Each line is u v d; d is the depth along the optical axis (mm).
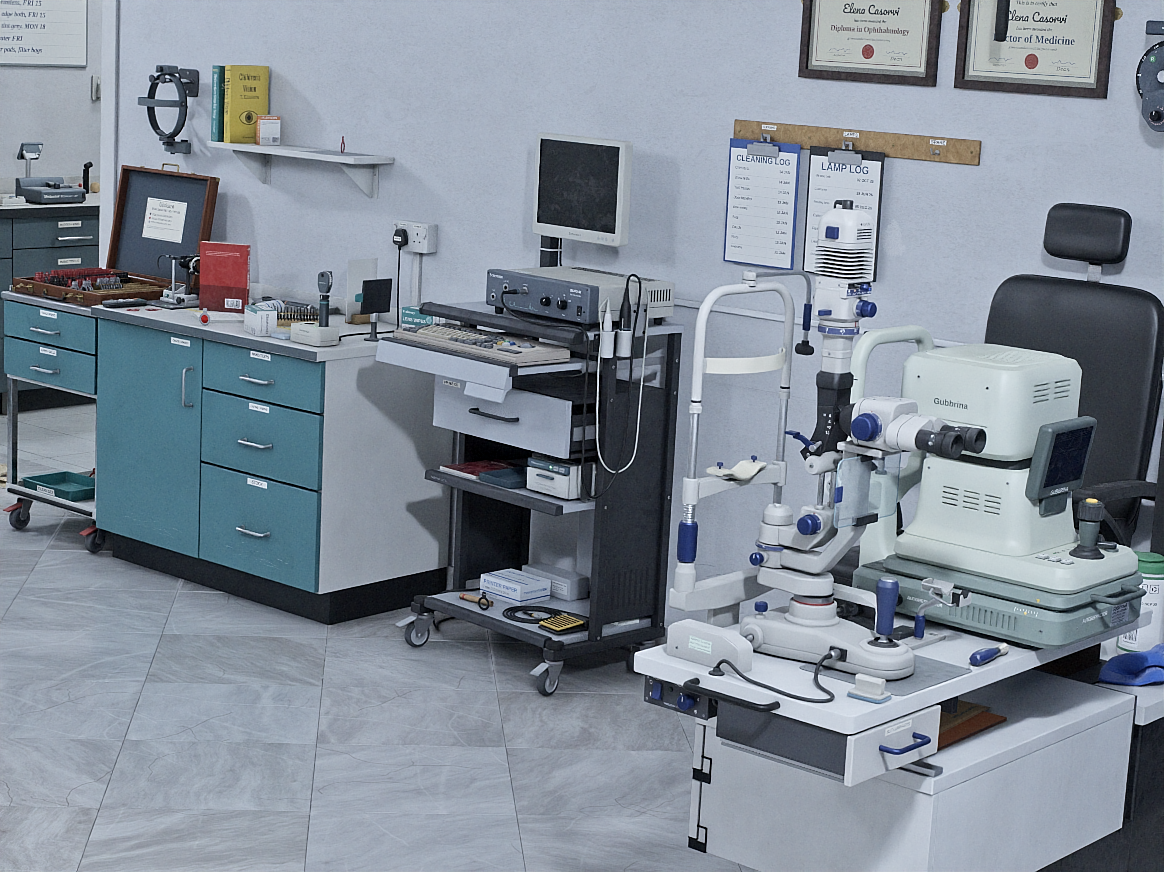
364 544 6365
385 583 6462
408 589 6540
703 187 5887
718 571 5993
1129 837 3980
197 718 5442
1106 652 4235
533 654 6135
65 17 9692
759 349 5823
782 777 3596
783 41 5668
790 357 3608
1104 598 3548
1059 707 3802
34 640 6021
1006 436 3567
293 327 6228
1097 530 3603
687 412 6005
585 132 6137
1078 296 5055
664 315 5818
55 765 5061
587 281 5745
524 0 6233
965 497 3651
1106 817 3883
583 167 5919
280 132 6963
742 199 5773
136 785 4959
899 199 5490
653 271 6031
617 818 4911
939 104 5386
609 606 5869
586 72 6112
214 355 6423
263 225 7063
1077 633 3552
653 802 5024
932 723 3334
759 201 5738
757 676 3338
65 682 5671
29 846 4575
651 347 6064
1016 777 3604
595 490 5824
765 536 3468
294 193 6950
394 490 6422
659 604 5988
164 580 6708
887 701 3247
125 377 6708
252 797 4923
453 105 6458
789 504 5812
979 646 3566
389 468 6392
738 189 5778
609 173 5850
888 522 3864
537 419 5736
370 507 6359
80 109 9842
